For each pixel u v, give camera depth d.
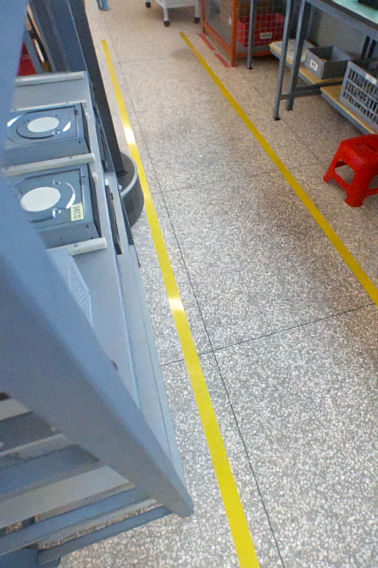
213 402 1.173
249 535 0.940
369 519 0.965
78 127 0.628
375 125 1.982
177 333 1.341
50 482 0.328
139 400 0.368
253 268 1.553
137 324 0.775
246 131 2.325
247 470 1.042
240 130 2.333
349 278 1.519
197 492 1.005
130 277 0.860
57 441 0.575
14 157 0.594
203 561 0.906
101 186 0.581
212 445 1.085
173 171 2.025
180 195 1.882
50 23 1.116
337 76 2.460
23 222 0.131
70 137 0.606
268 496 0.999
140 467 0.356
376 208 1.823
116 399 0.231
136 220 1.686
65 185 0.517
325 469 1.044
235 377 1.229
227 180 1.970
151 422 0.641
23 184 0.522
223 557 0.912
